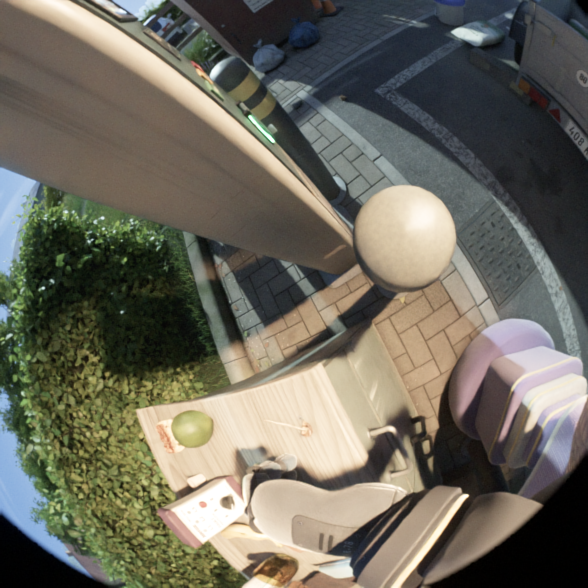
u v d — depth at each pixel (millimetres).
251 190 314
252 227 394
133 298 1357
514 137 615
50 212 1055
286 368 499
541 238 491
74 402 544
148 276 1424
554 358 187
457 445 449
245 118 314
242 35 1616
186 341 1371
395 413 382
